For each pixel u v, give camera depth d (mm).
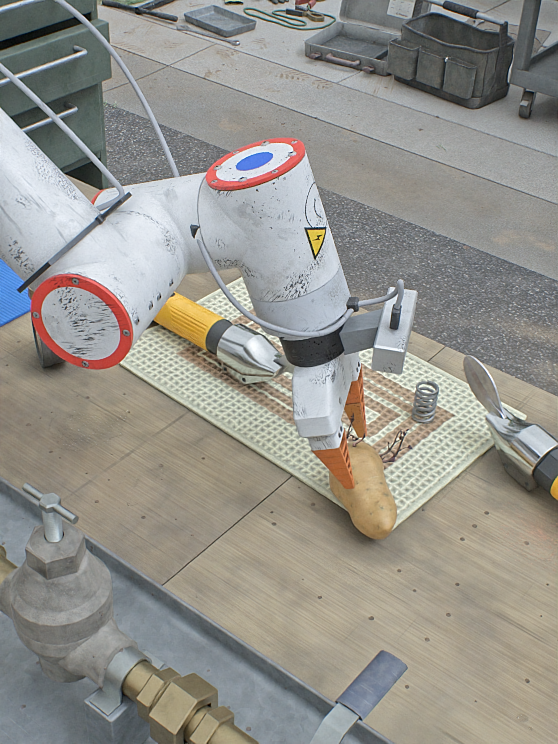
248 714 795
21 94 2197
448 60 3775
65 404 1084
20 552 915
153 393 1104
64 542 705
